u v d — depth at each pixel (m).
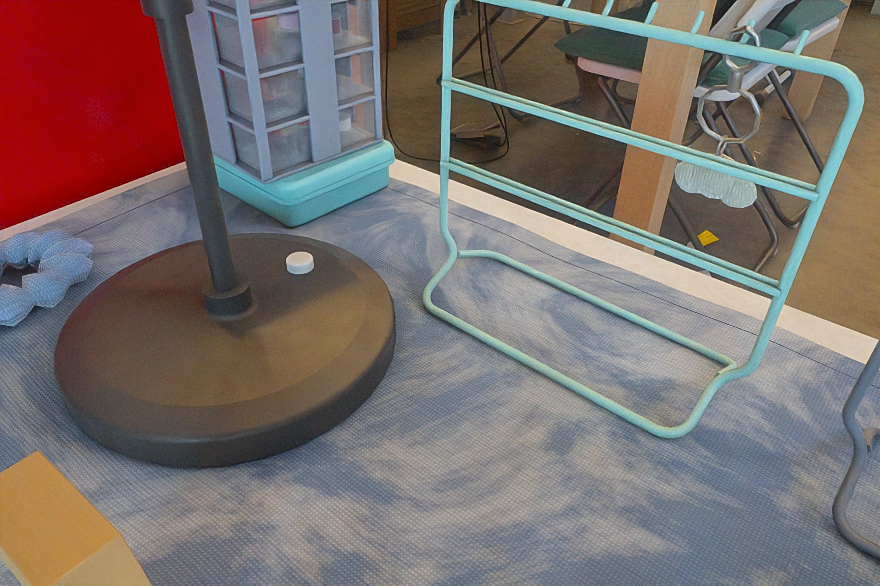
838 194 1.896
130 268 0.377
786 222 1.705
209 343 0.321
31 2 0.435
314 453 0.302
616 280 0.418
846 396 0.338
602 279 0.418
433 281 0.395
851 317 1.433
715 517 0.279
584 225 1.727
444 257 0.435
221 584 0.251
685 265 1.584
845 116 0.236
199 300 0.348
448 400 0.330
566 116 0.314
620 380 0.345
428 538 0.268
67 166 0.494
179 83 0.271
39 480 0.156
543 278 0.413
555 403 0.330
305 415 0.295
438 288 0.407
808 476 0.297
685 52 1.142
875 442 0.314
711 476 0.296
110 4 0.474
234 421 0.287
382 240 0.450
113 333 0.327
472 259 0.434
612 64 1.358
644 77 1.206
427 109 2.361
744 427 0.320
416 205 0.491
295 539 0.267
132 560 0.147
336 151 0.466
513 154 2.070
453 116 2.313
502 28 3.242
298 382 0.303
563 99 2.398
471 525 0.273
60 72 0.465
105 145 0.510
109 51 0.486
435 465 0.298
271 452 0.296
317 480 0.290
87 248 0.408
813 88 2.252
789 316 0.393
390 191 0.508
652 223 1.352
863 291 1.513
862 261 1.614
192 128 0.282
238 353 0.316
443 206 0.391
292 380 0.303
